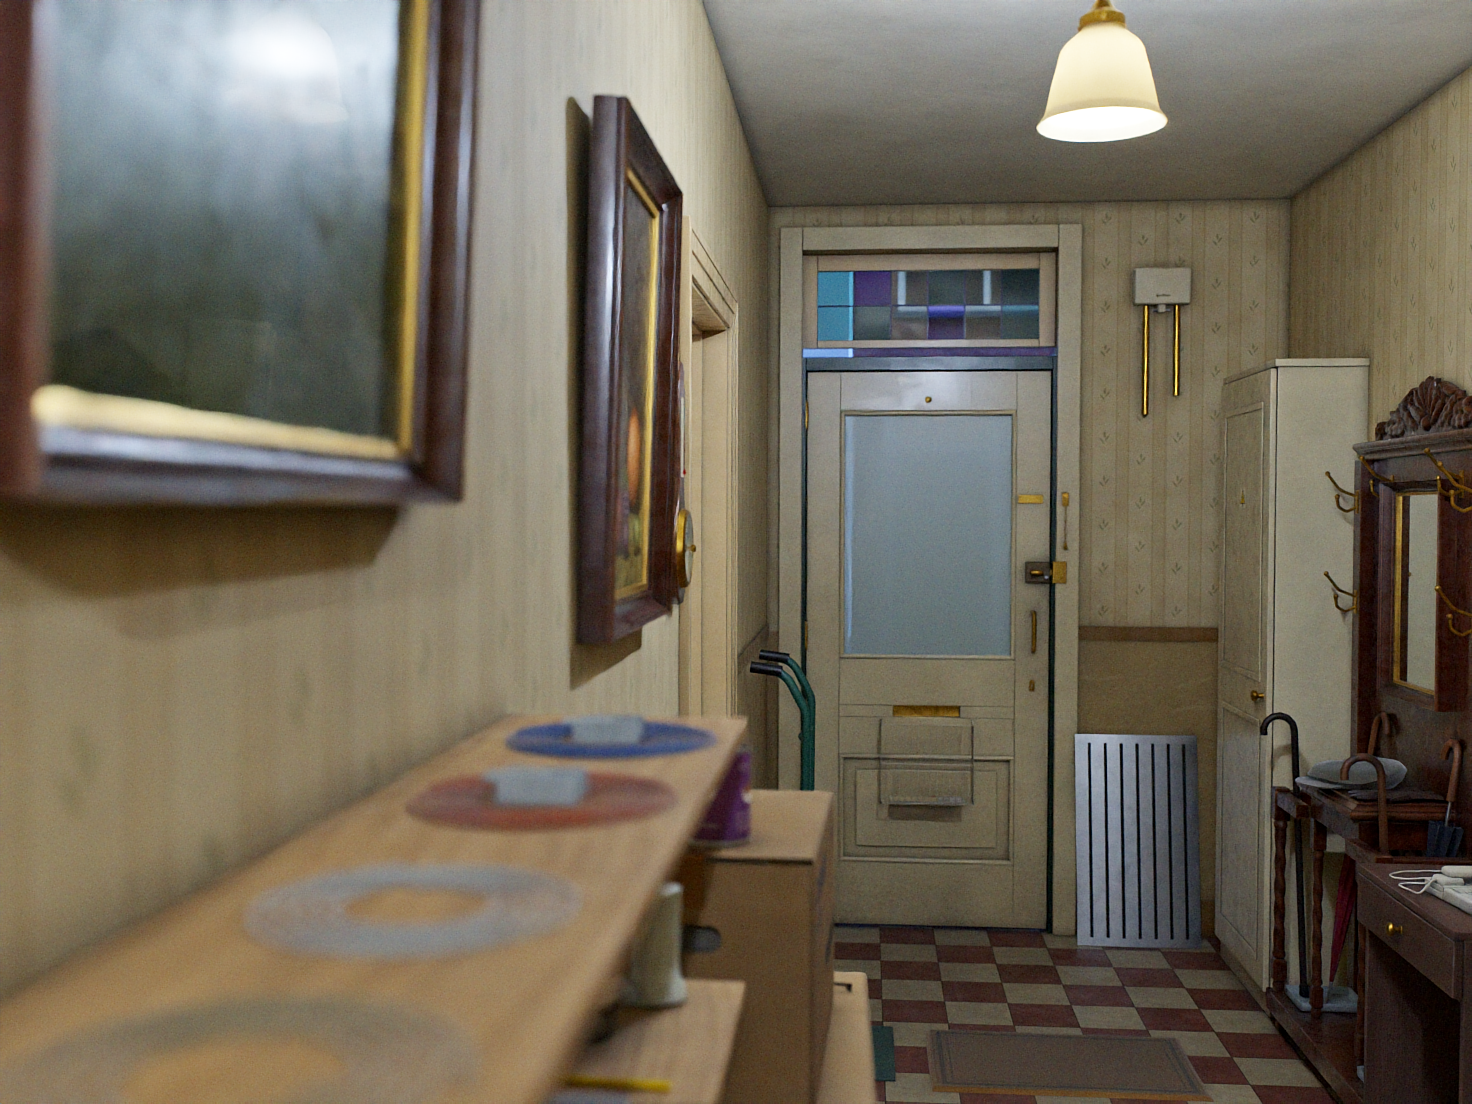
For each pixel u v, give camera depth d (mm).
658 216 2317
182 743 776
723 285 3511
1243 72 3695
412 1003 606
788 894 1605
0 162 554
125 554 715
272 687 894
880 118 4136
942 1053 4113
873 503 5372
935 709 5402
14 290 555
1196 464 5236
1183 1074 3968
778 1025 1610
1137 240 5231
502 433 1455
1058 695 5280
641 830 936
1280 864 4320
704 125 3243
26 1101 505
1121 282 5240
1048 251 5358
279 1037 567
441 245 1132
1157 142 4395
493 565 1423
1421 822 3671
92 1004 604
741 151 4198
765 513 5282
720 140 3597
